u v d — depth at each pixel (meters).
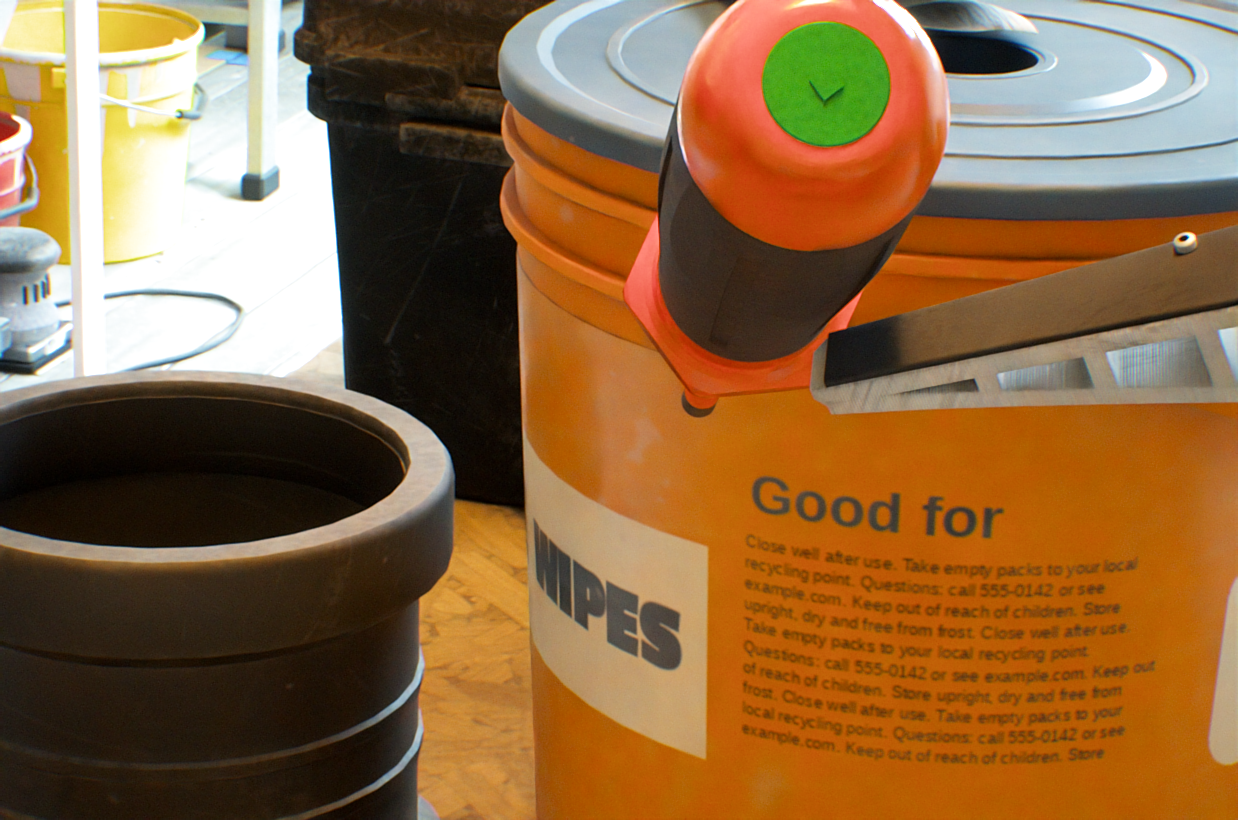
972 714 0.680
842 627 0.676
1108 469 0.663
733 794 0.701
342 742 0.790
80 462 0.860
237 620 0.757
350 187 1.103
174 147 3.912
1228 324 0.417
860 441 0.660
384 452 0.837
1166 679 0.687
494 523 1.115
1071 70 0.718
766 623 0.682
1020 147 0.664
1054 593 0.671
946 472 0.660
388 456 0.834
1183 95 0.704
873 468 0.662
